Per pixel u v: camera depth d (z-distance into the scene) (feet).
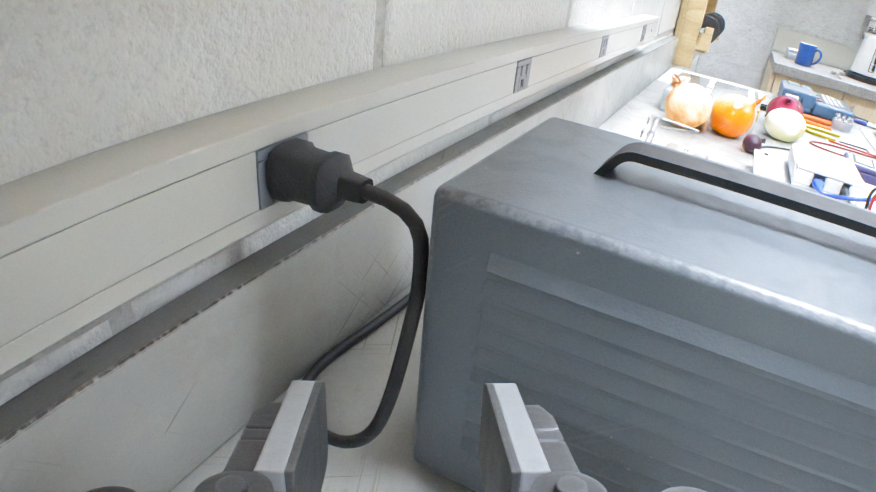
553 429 0.371
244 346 0.931
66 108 0.591
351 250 1.150
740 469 0.662
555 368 0.713
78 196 0.542
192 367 0.828
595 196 0.714
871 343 0.524
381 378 1.162
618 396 0.696
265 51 0.854
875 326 0.528
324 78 1.009
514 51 1.503
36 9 0.516
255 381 0.990
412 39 1.229
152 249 0.658
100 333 0.741
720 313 0.588
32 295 0.524
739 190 0.703
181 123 0.750
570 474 0.293
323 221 1.090
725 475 0.670
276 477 0.285
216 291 0.856
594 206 0.686
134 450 0.759
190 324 0.798
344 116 0.929
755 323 0.574
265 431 0.344
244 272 0.910
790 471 0.628
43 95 0.560
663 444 0.696
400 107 1.079
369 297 1.287
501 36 1.656
